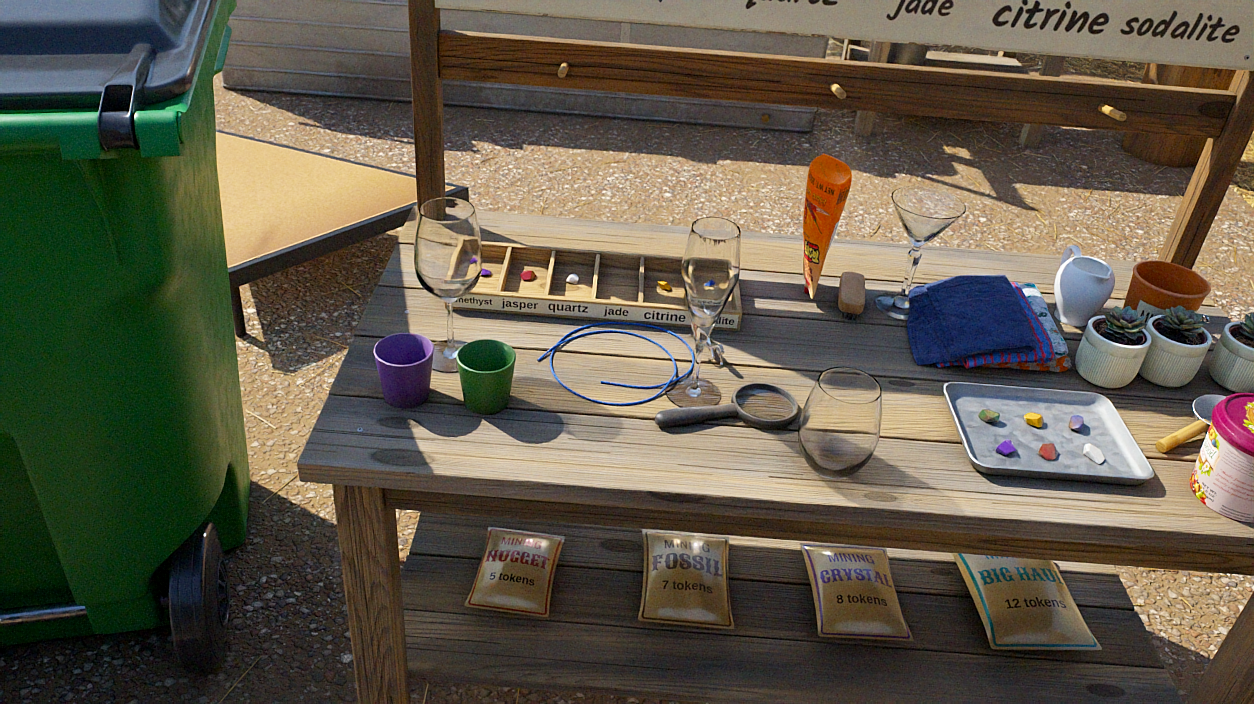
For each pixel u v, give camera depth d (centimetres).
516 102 401.4
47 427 139.5
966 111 149.4
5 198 119.3
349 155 358.6
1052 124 149.9
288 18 386.8
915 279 157.4
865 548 170.6
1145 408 132.2
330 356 255.9
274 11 385.6
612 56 147.4
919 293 147.6
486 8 142.7
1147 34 140.3
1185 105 147.3
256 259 254.2
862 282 148.7
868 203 352.0
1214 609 202.1
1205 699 137.8
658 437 120.9
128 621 168.8
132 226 125.0
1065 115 149.0
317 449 115.3
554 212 331.1
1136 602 202.4
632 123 400.6
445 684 176.2
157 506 154.2
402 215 282.2
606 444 119.2
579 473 114.7
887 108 149.7
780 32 142.7
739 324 140.9
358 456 114.7
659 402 126.8
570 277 148.4
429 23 144.9
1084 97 147.4
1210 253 336.2
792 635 157.7
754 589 165.2
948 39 142.0
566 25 383.3
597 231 164.2
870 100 149.2
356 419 120.2
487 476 113.3
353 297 280.0
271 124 377.5
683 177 360.5
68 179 119.6
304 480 114.6
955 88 147.6
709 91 149.6
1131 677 154.8
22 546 162.1
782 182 362.2
